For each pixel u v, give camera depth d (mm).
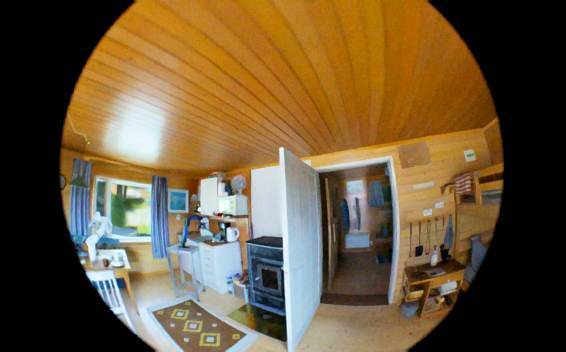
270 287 1670
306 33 452
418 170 1410
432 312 596
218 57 538
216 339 833
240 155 1950
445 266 806
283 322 1245
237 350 730
